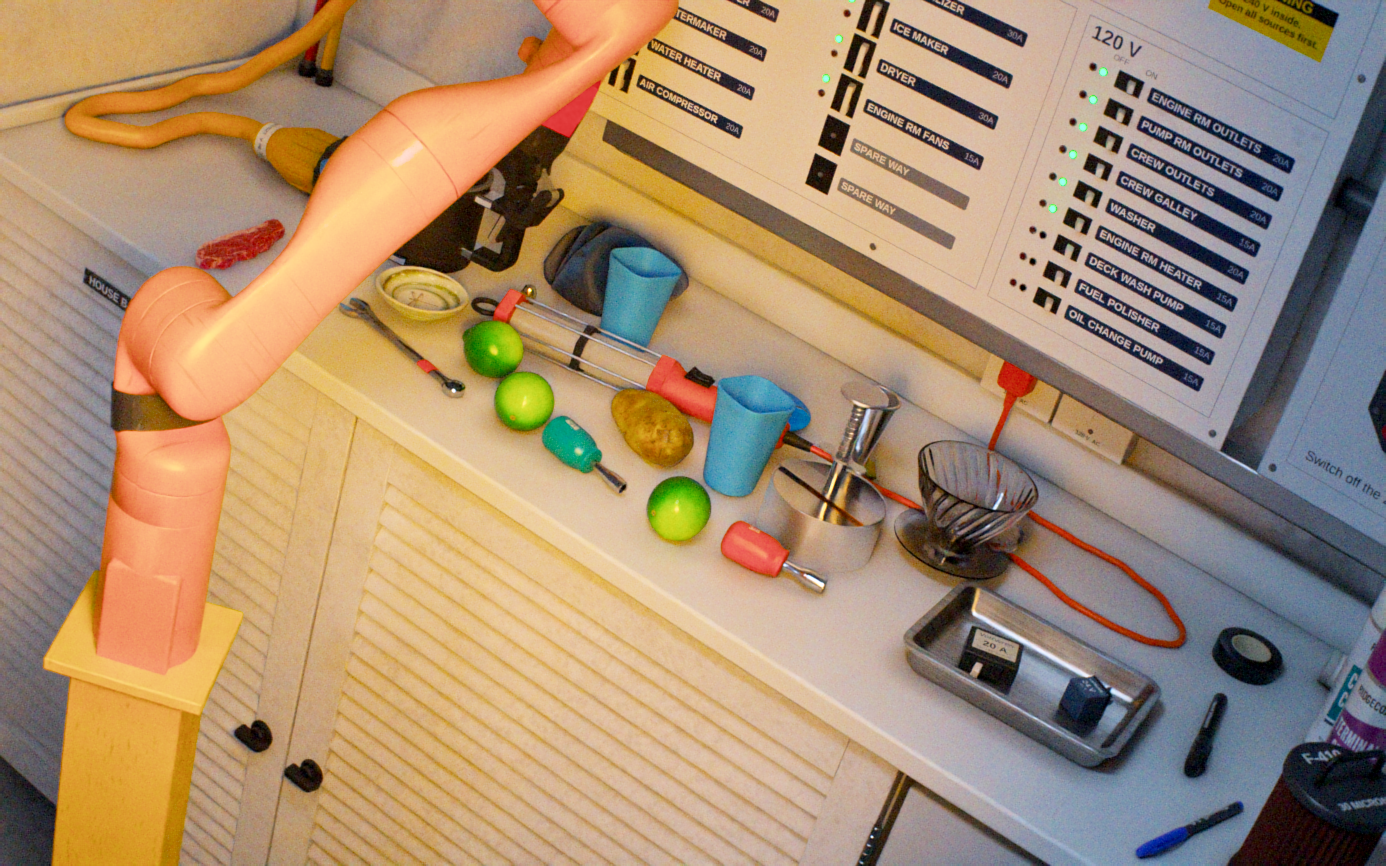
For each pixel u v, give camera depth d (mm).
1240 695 1833
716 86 2039
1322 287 1878
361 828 2072
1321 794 1494
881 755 1642
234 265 2013
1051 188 1862
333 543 1963
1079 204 1850
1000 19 1841
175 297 1477
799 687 1670
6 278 2163
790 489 1831
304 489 1965
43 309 2149
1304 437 1786
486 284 2127
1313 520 1807
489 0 2348
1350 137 1682
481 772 1949
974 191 1909
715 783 1782
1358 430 1753
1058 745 1664
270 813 2147
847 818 1698
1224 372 1814
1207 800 1672
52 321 2141
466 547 1866
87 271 2068
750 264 2228
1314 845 1496
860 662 1713
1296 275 1771
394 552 1921
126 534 1552
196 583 1594
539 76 1536
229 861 2225
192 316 1460
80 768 1663
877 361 2171
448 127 1504
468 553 1865
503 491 1796
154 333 1467
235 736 2099
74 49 2225
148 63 2342
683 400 1968
